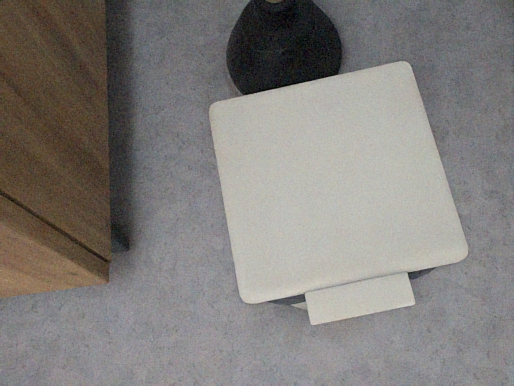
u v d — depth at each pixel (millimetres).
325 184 407
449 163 629
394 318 583
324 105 427
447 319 577
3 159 362
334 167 410
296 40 609
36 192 400
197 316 606
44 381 602
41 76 435
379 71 431
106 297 624
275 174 414
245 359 586
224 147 425
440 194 395
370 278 390
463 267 591
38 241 395
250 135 426
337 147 415
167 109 690
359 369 571
